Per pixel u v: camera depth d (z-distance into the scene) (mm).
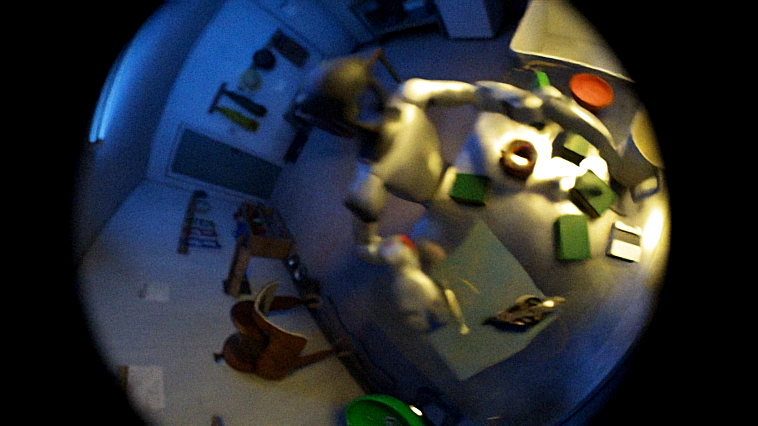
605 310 197
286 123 3002
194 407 542
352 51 2861
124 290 717
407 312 350
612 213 220
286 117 2741
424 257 502
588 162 265
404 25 1769
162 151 1829
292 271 2455
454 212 474
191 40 1179
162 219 1552
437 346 418
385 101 295
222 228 2267
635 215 179
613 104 204
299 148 3048
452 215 476
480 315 377
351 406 460
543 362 255
